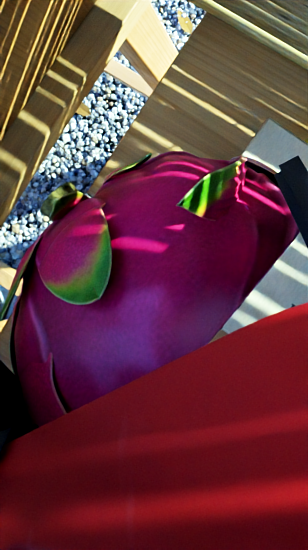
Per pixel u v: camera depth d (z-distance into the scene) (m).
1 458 0.070
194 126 0.458
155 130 0.457
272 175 0.174
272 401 0.061
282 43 0.456
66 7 0.451
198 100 0.461
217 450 0.058
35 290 0.137
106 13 0.489
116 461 0.062
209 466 0.057
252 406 0.061
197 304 0.120
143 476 0.059
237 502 0.052
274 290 0.376
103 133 1.214
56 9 0.440
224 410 0.062
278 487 0.052
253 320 0.373
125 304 0.121
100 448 0.065
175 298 0.120
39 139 0.472
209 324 0.120
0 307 1.052
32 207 1.171
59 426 0.071
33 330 0.130
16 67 0.433
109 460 0.062
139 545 0.052
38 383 0.126
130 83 1.052
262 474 0.054
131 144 0.455
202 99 0.462
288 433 0.057
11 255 1.158
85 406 0.072
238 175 0.145
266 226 0.143
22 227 1.167
